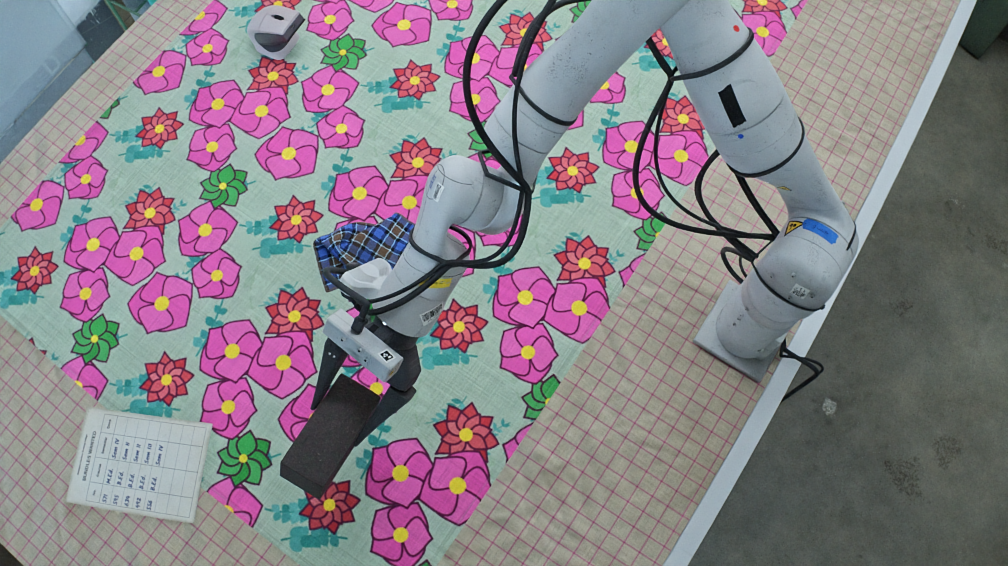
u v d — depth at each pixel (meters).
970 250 2.124
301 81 1.368
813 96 1.357
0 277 1.237
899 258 2.116
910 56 1.393
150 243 1.257
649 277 1.234
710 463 1.130
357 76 1.370
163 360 1.186
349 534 1.095
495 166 1.304
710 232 0.961
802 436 1.941
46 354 1.189
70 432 1.145
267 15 1.322
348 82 1.366
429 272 0.844
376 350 0.840
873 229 2.147
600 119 1.336
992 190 2.195
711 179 1.296
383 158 1.310
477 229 0.848
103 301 1.221
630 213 1.273
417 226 0.857
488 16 0.665
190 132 1.333
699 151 1.314
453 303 1.219
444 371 1.180
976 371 1.996
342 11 1.424
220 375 1.178
